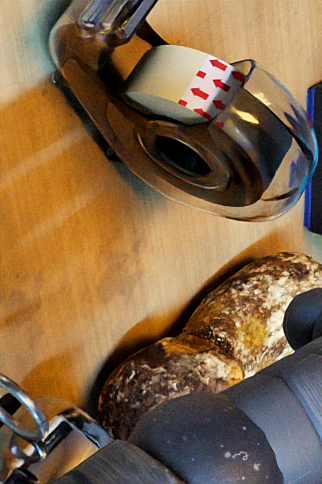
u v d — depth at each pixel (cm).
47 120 34.2
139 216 39.2
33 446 32.9
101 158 36.7
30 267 35.3
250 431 13.5
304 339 20.1
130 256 39.3
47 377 37.4
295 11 43.8
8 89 32.5
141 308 40.7
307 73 45.7
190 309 43.3
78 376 38.7
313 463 13.8
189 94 31.3
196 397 14.0
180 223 41.2
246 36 41.5
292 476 13.7
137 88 32.1
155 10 36.9
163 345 38.5
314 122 46.2
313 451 13.8
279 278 42.5
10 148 33.2
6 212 33.8
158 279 41.1
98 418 38.3
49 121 34.3
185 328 41.4
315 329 19.9
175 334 42.9
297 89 45.4
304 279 42.8
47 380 37.4
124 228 38.7
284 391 14.0
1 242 34.0
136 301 40.3
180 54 32.1
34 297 35.8
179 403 13.9
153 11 36.8
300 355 14.6
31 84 33.2
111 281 38.8
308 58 45.5
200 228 42.4
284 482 13.7
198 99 31.3
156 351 38.2
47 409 33.9
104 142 36.6
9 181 33.6
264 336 41.1
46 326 36.7
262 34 42.3
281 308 41.9
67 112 34.8
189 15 38.4
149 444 13.5
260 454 13.4
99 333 39.1
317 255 50.5
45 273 36.0
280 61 43.8
